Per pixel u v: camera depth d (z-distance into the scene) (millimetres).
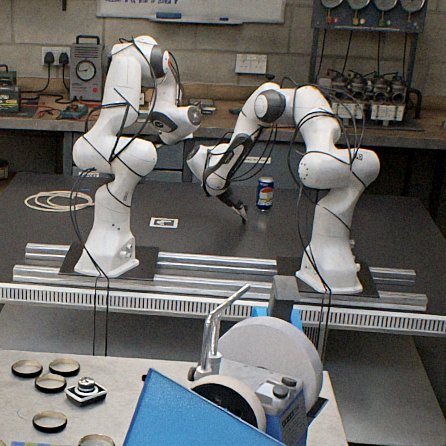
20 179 4037
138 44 2937
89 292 2923
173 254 3114
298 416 1620
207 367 1603
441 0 4395
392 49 4516
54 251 3147
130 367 2122
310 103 2851
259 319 1675
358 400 3325
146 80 3100
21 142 4931
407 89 4344
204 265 3094
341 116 4210
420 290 2977
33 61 4749
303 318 2848
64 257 3151
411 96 4568
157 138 3475
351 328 2880
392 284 3019
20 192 3863
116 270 2931
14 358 2154
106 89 2873
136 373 2096
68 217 3577
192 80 4695
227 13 4528
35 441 1833
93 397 1962
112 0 4567
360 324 2831
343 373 3511
